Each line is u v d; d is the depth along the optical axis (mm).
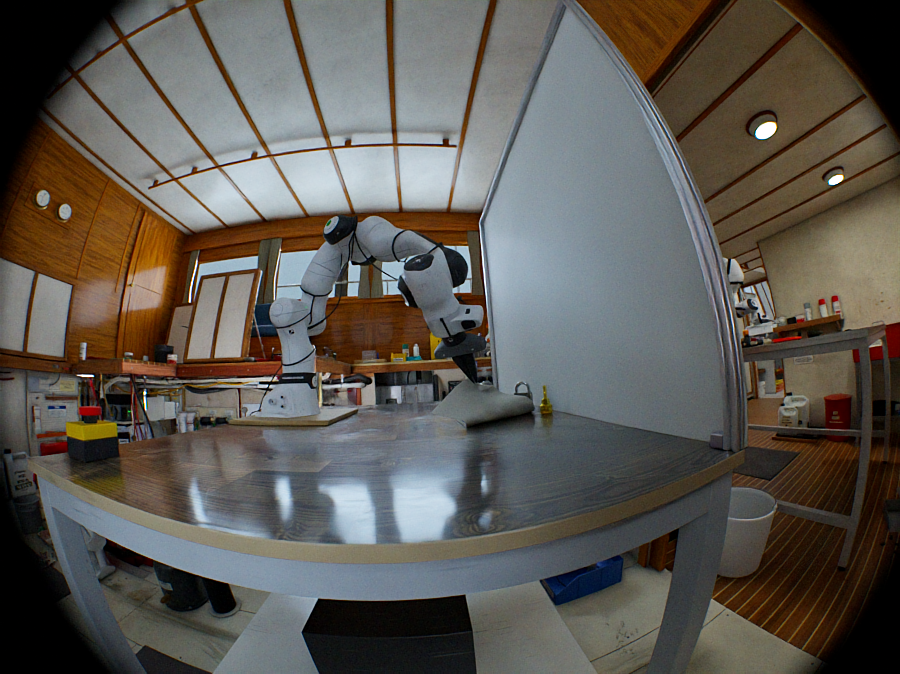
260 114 1488
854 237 894
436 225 3257
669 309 335
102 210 1267
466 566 172
